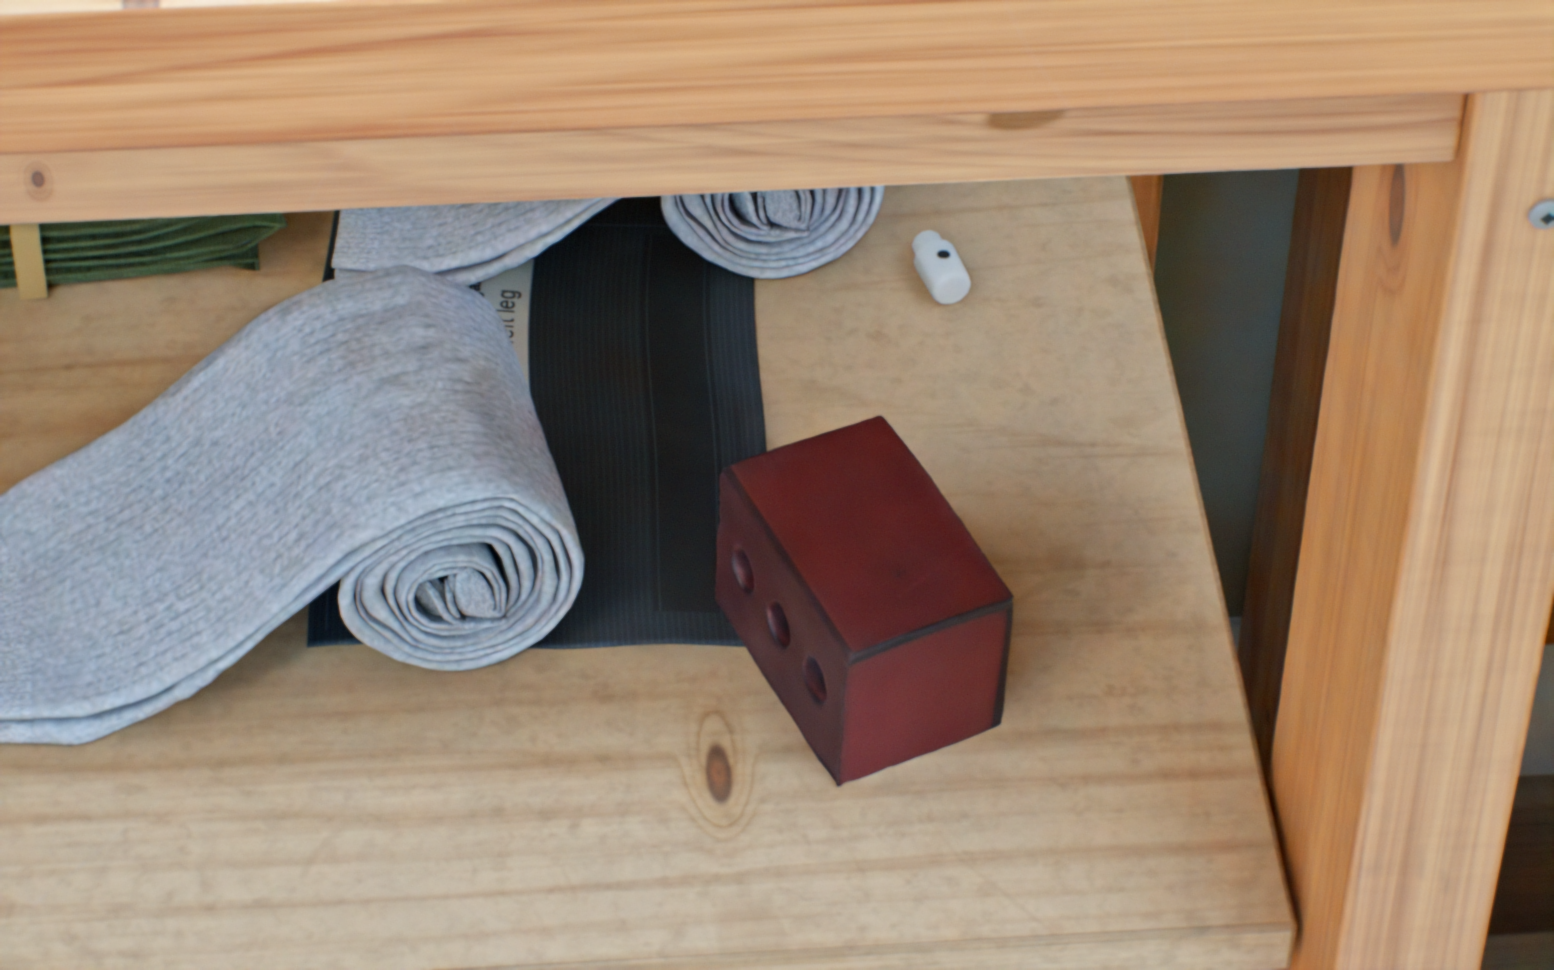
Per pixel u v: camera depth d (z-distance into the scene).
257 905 1.110
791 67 0.811
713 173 0.888
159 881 1.115
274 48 0.797
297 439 1.148
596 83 0.809
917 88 0.817
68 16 0.788
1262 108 0.889
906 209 1.312
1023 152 0.891
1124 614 1.190
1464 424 0.949
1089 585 1.198
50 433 1.235
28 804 1.133
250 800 1.136
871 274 1.290
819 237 1.279
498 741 1.152
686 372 1.256
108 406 1.243
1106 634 1.184
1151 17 0.810
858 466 1.153
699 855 1.125
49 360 1.257
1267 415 1.733
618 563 1.197
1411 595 0.986
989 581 1.127
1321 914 1.091
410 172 0.881
